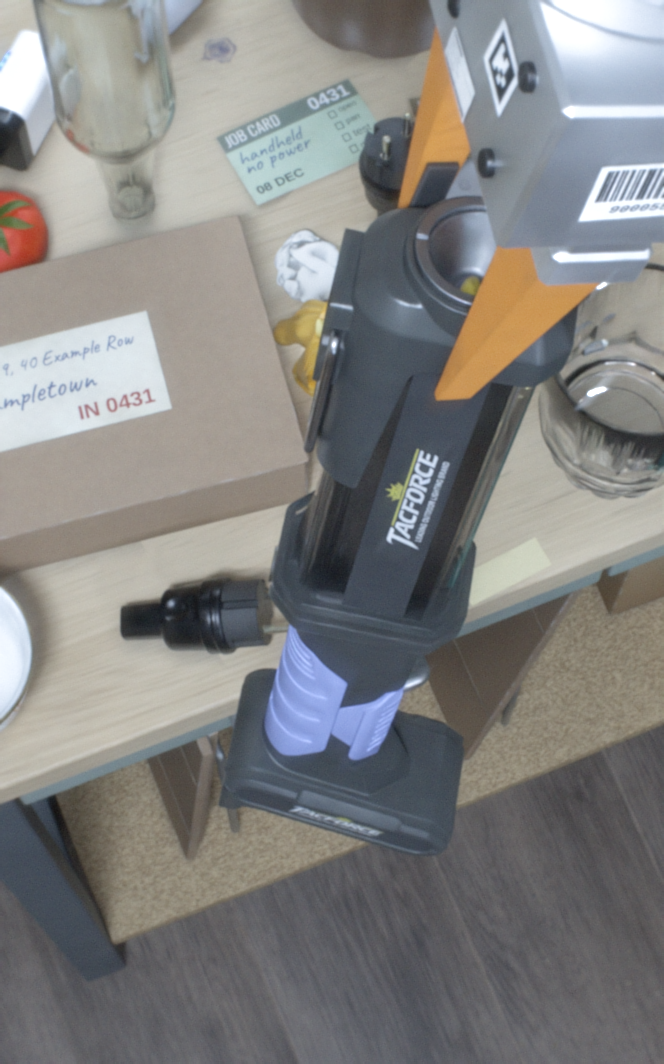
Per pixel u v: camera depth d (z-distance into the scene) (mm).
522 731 1817
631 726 1820
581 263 411
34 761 1065
